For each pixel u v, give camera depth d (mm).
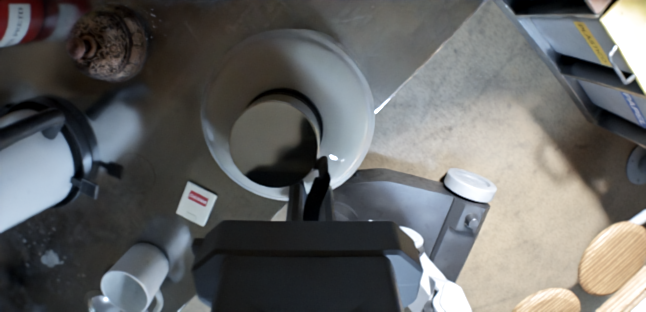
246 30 472
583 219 1548
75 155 506
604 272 1116
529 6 1157
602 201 1519
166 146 524
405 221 1370
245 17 467
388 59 480
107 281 516
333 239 186
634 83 900
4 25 390
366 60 482
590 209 1532
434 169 1485
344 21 467
